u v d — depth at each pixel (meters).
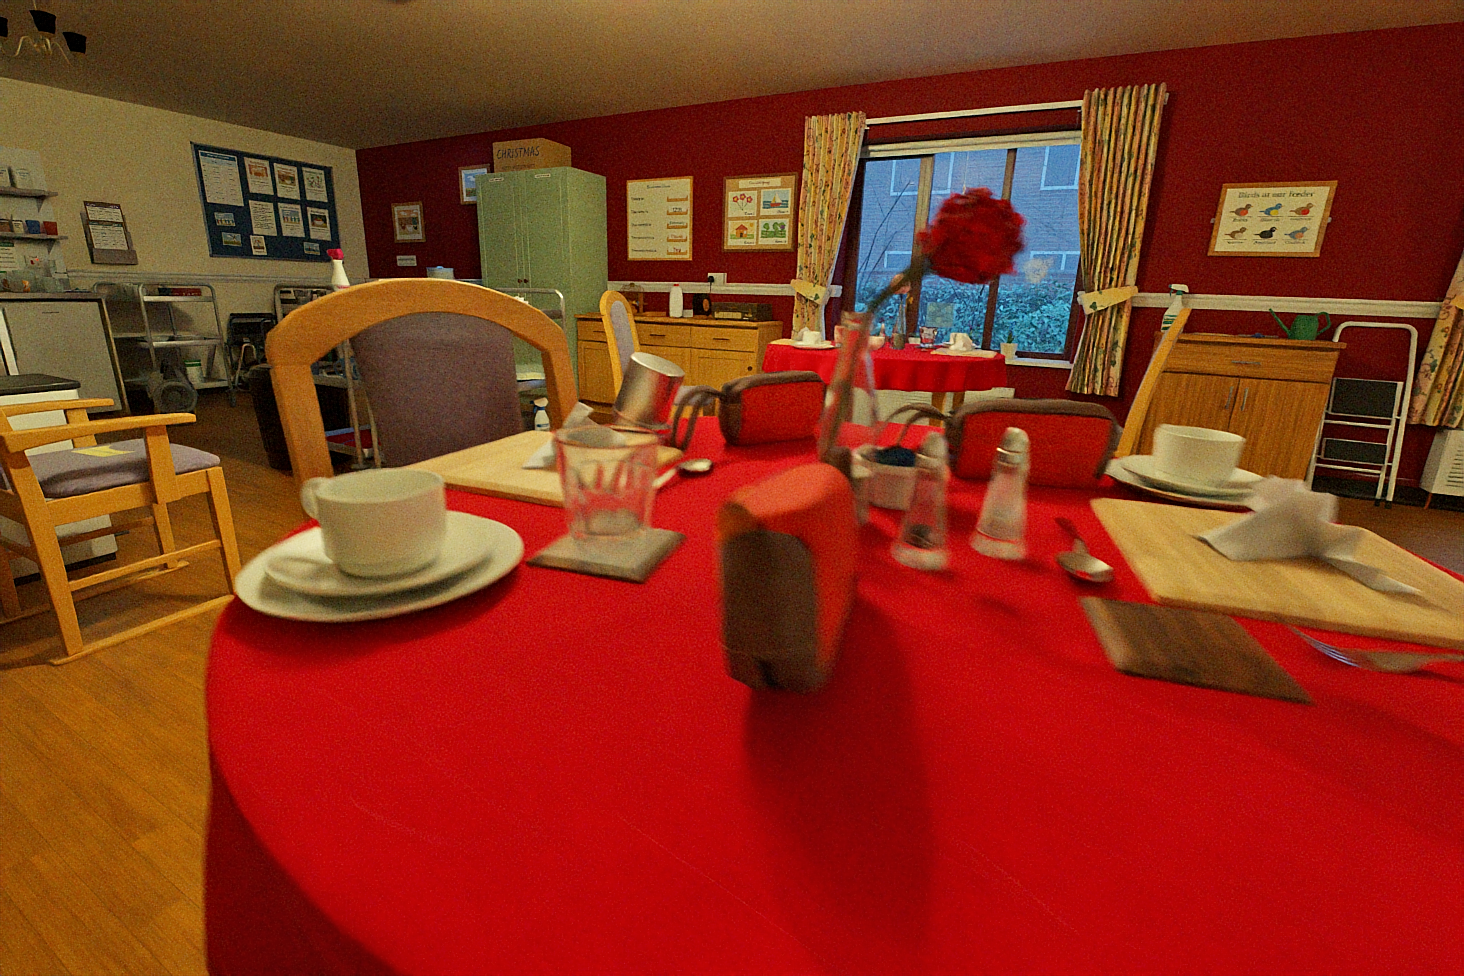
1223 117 3.331
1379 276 3.193
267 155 5.750
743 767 0.289
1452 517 3.143
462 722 0.313
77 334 4.378
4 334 2.270
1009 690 0.352
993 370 2.542
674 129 4.799
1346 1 2.733
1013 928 0.216
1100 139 3.521
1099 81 3.542
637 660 0.372
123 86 4.435
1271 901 0.227
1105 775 0.289
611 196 5.194
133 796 1.197
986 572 0.507
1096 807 0.270
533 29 3.395
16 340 4.108
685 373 4.726
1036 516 0.646
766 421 0.909
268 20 3.313
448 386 0.941
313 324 0.824
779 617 0.297
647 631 0.404
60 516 1.565
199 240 5.406
